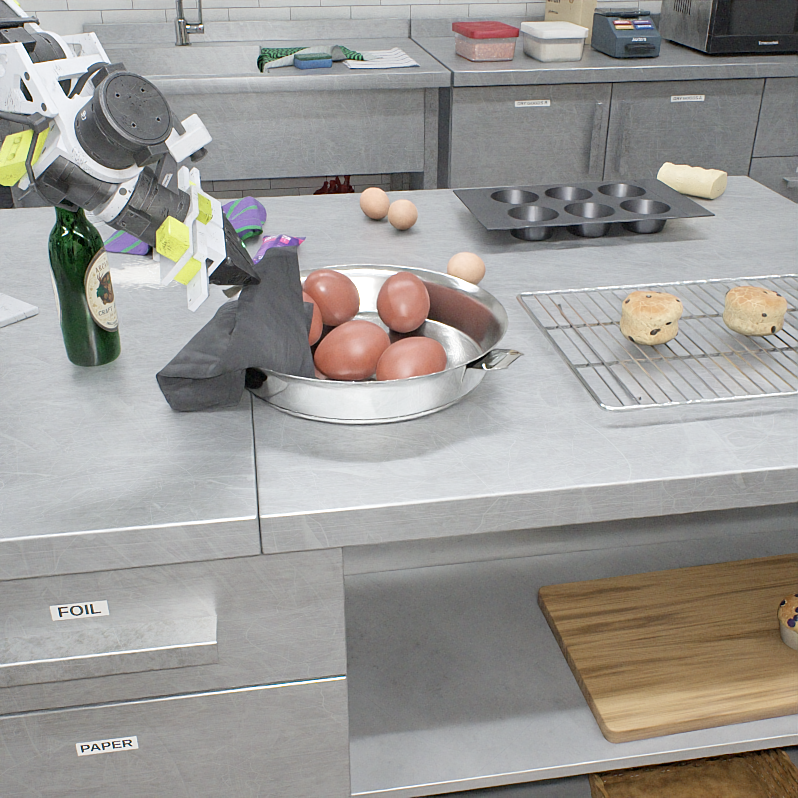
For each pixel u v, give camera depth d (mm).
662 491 819
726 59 2794
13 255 1303
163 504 778
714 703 1115
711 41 2795
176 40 3022
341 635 876
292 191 3396
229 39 3107
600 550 1408
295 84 2553
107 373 987
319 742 936
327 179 3396
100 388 958
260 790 954
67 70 753
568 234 1384
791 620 1171
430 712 1131
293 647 873
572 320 1109
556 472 821
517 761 1068
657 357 1022
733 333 1077
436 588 1331
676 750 1082
